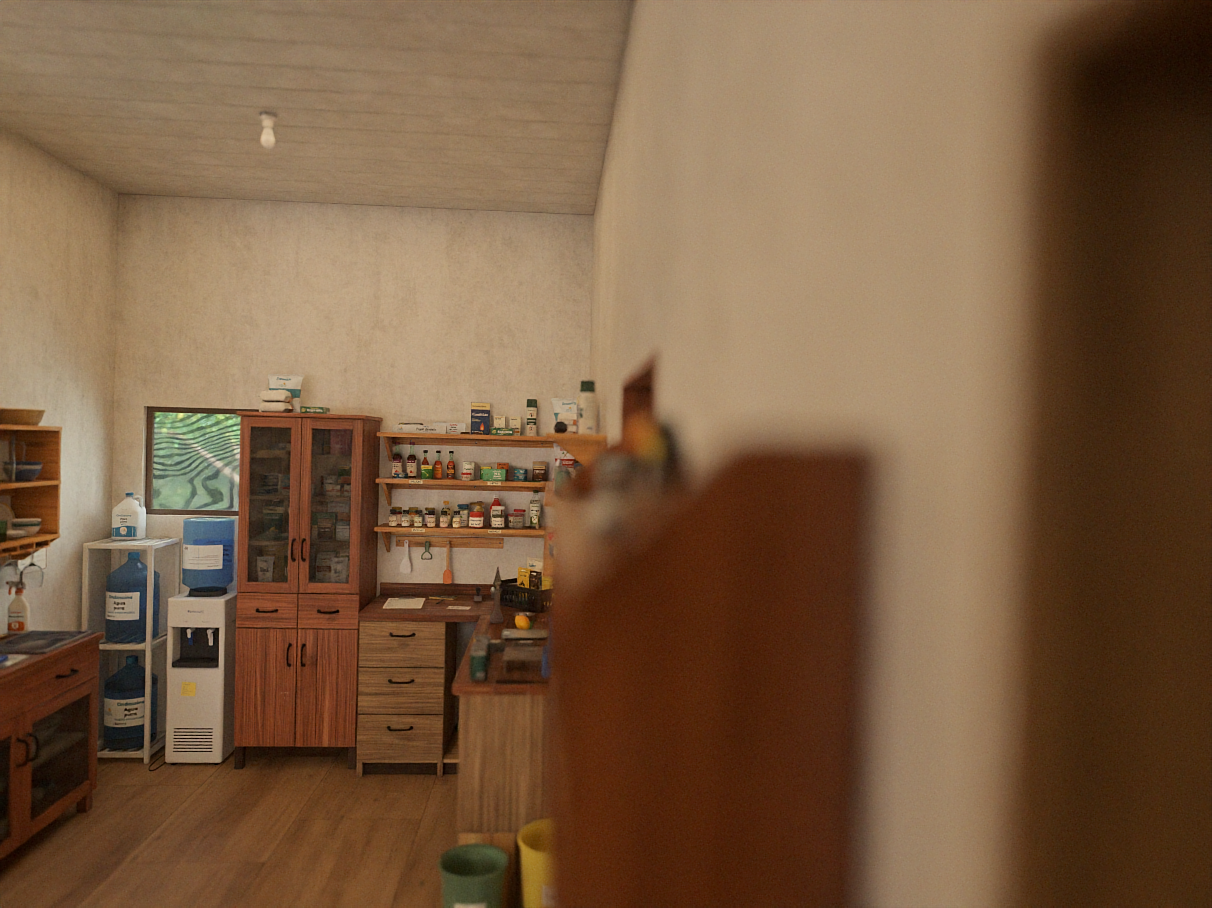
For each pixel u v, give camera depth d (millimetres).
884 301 569
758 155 937
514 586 4654
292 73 3193
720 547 555
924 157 513
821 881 563
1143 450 378
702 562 554
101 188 4689
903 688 523
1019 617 390
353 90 3334
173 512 4952
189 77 3253
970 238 453
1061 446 388
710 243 1214
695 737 556
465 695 3178
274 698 4514
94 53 3069
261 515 4792
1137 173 387
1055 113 385
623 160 2858
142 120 3713
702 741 556
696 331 1313
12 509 3962
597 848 553
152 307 4888
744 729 558
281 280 4935
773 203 867
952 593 463
